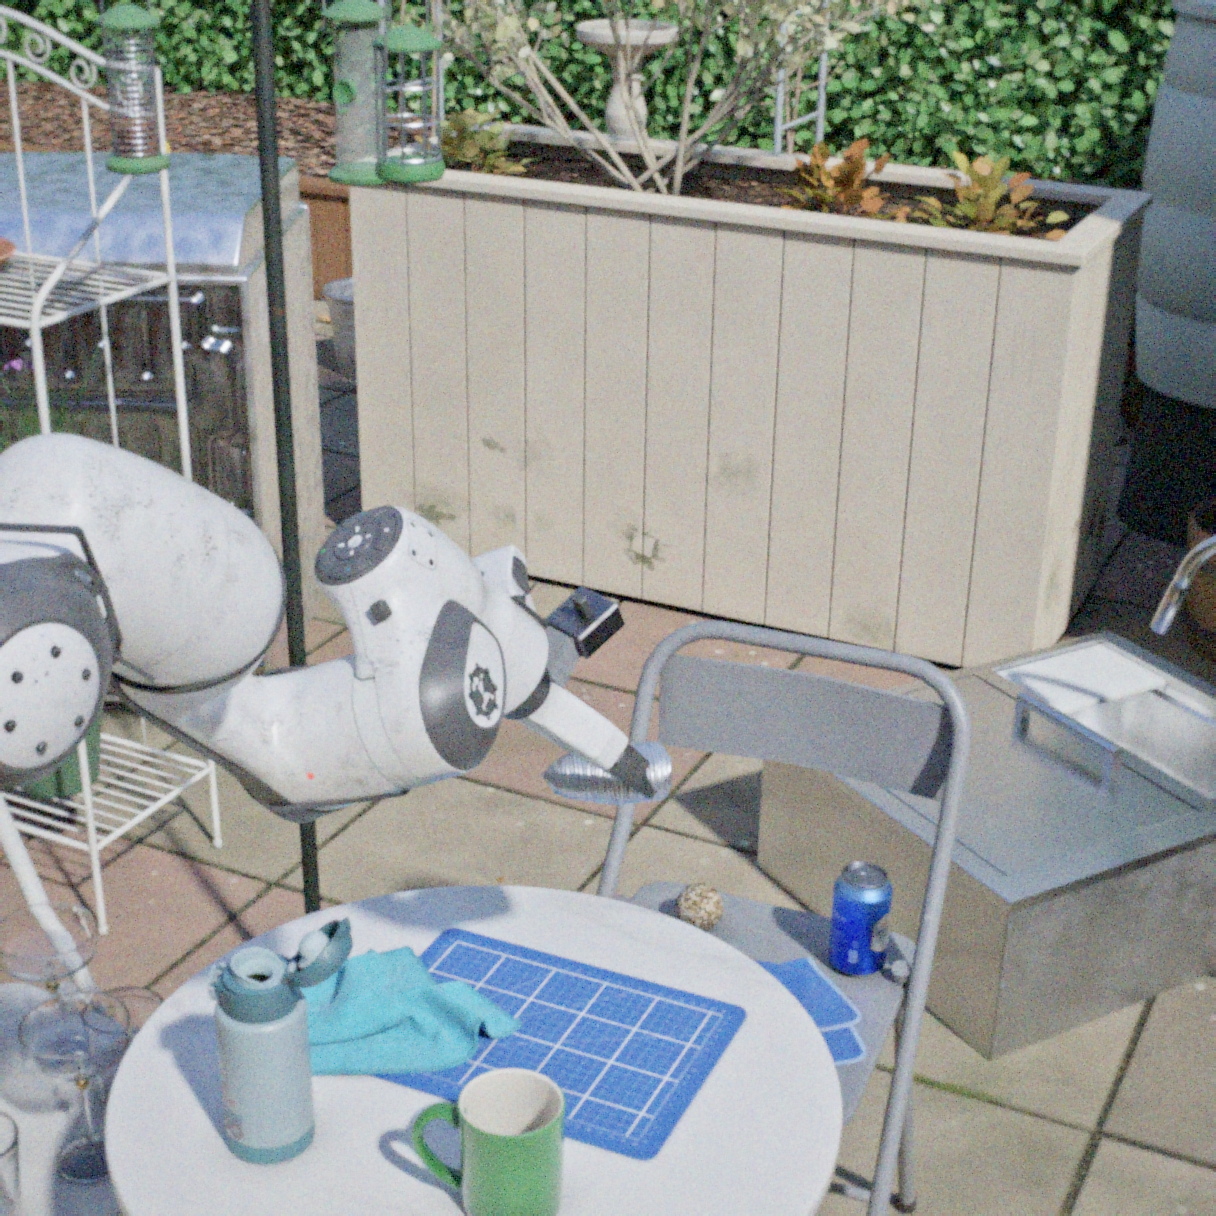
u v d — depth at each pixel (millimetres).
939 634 3890
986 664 3319
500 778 3489
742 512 3993
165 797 3093
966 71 6090
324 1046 1595
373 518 1234
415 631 1204
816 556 3954
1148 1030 2815
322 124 7051
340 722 1204
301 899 3115
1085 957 2765
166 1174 1453
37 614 844
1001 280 3559
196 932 3024
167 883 3153
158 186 3556
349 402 5488
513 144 4573
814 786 3014
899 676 3896
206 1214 1413
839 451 3843
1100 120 6089
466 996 1658
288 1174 1455
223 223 3330
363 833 3308
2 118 7378
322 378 5698
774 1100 1544
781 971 2127
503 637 1293
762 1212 1424
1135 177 6092
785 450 3896
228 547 1001
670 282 3874
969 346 3635
